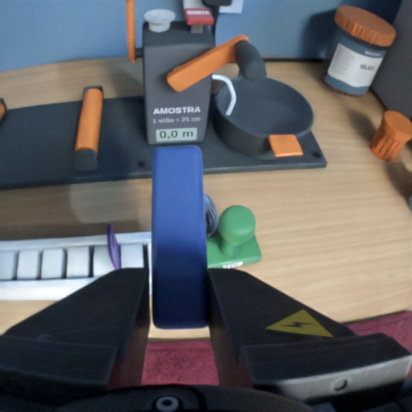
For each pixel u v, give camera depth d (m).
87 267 0.228
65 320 0.079
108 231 0.200
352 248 0.285
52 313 0.082
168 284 0.126
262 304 0.097
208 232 0.281
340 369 0.051
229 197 0.306
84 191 0.293
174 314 0.122
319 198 0.316
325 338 0.074
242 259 0.252
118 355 0.058
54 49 0.405
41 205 0.279
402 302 0.255
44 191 0.288
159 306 0.123
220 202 0.301
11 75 0.398
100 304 0.092
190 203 0.141
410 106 0.373
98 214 0.280
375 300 0.255
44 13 0.355
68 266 0.226
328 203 0.314
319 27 0.444
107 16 0.384
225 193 0.308
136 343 0.084
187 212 0.139
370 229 0.300
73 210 0.280
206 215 0.268
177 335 0.226
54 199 0.284
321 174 0.336
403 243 0.293
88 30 0.394
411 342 0.228
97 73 0.407
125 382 0.063
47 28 0.375
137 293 0.102
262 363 0.054
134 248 0.241
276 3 0.405
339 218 0.304
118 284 0.109
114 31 0.405
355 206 0.315
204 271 0.130
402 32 0.357
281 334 0.078
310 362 0.054
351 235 0.293
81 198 0.288
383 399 0.052
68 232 0.266
